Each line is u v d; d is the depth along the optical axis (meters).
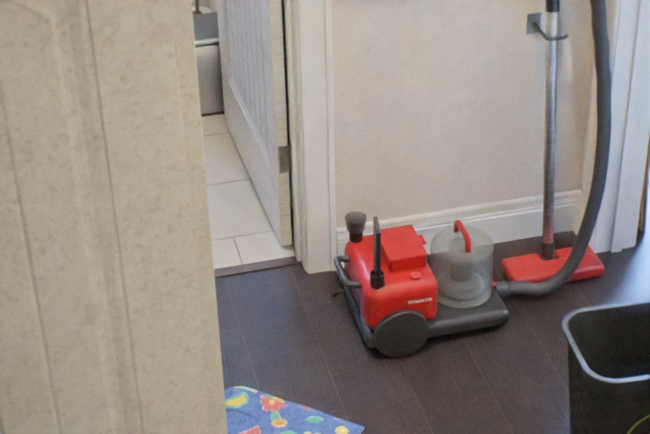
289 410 3.486
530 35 3.725
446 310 3.706
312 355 3.674
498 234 4.061
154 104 1.329
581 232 3.762
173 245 1.425
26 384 1.482
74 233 1.393
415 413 3.479
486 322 3.694
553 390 3.538
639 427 3.111
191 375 1.527
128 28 1.279
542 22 3.711
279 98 3.791
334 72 3.641
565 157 3.982
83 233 1.397
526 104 3.846
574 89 3.857
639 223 4.101
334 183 3.815
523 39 3.726
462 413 3.475
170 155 1.365
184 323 1.485
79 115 1.325
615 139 3.811
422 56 3.679
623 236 4.014
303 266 3.997
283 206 3.992
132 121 1.333
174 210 1.402
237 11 4.115
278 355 3.677
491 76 3.767
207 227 1.719
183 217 1.409
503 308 3.710
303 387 3.569
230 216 4.226
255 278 3.961
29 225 1.374
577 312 3.192
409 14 3.600
